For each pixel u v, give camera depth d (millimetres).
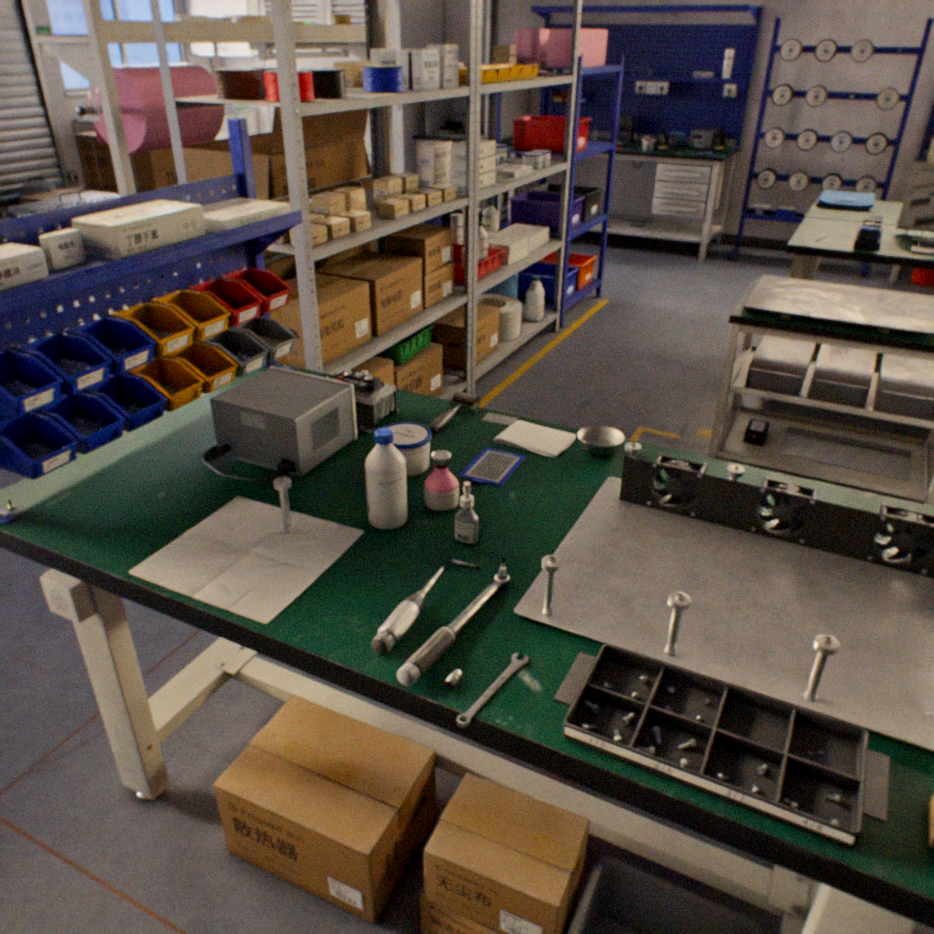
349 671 1121
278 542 1392
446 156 3613
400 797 1596
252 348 1920
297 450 1549
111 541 1393
